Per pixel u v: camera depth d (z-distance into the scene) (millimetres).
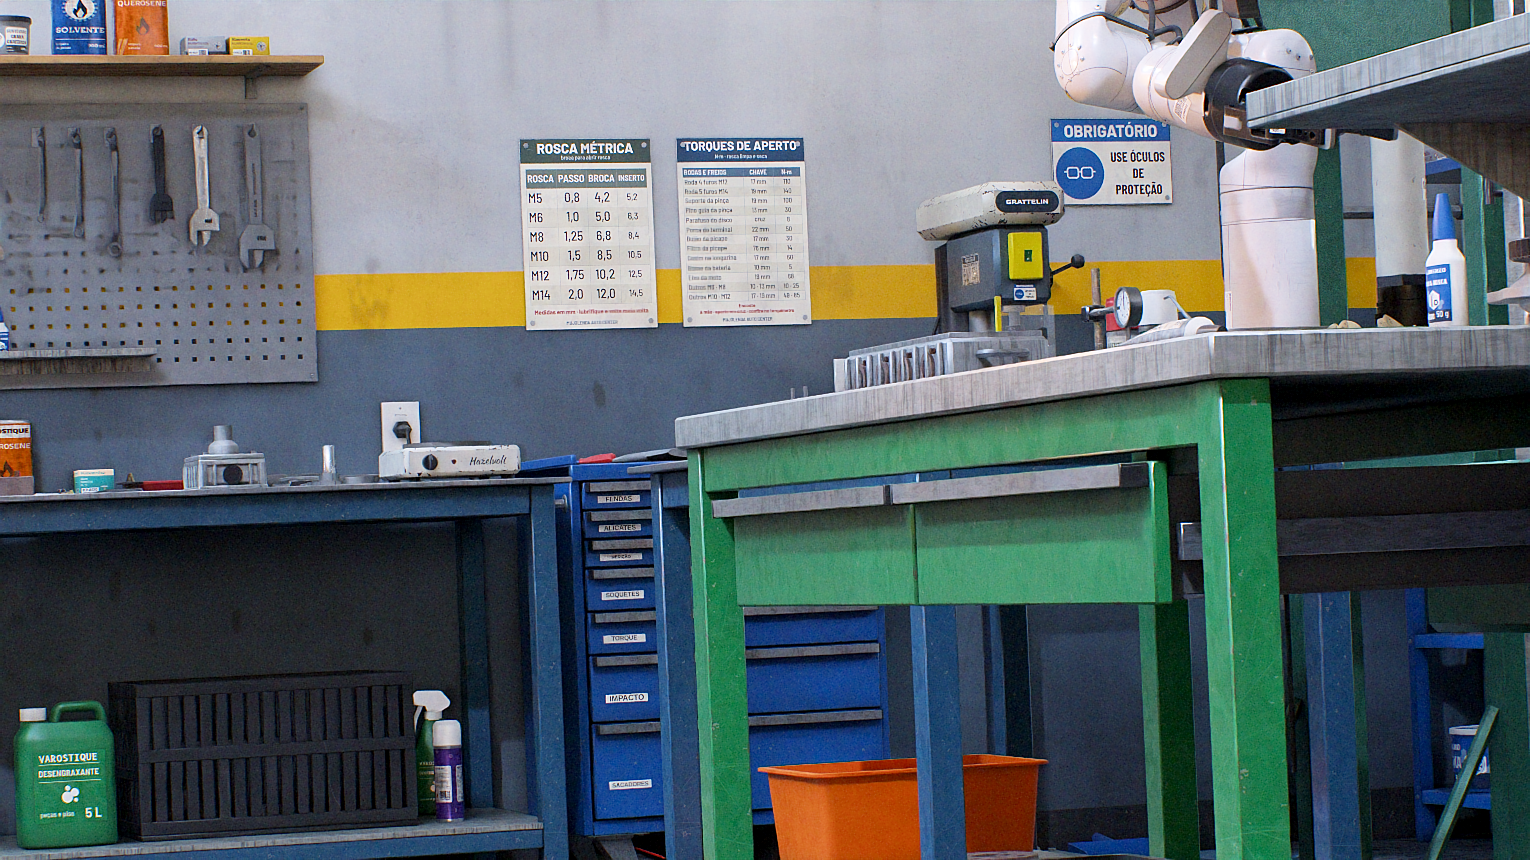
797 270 8714
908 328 8796
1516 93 1846
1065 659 8880
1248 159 3821
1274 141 3254
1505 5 4310
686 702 6364
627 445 8574
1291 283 3816
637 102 8618
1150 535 3141
